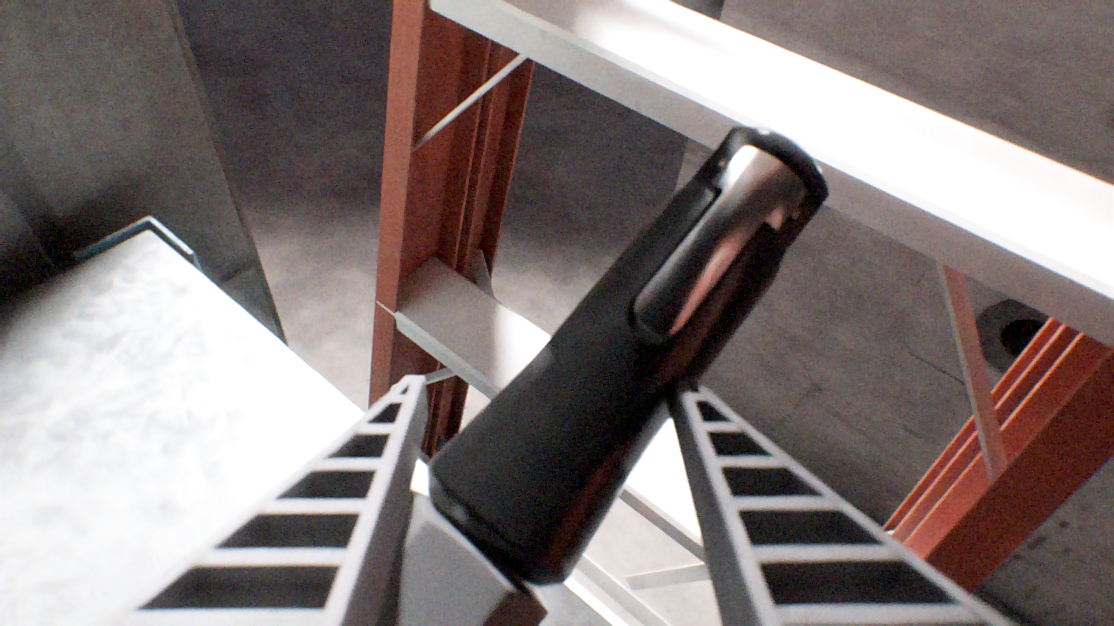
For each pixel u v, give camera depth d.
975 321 0.918
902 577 0.099
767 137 0.156
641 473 0.569
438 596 0.126
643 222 1.754
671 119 0.401
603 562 1.162
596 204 1.787
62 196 0.343
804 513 0.109
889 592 0.101
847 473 1.229
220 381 0.299
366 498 0.121
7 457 0.268
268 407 0.292
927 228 0.338
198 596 0.099
